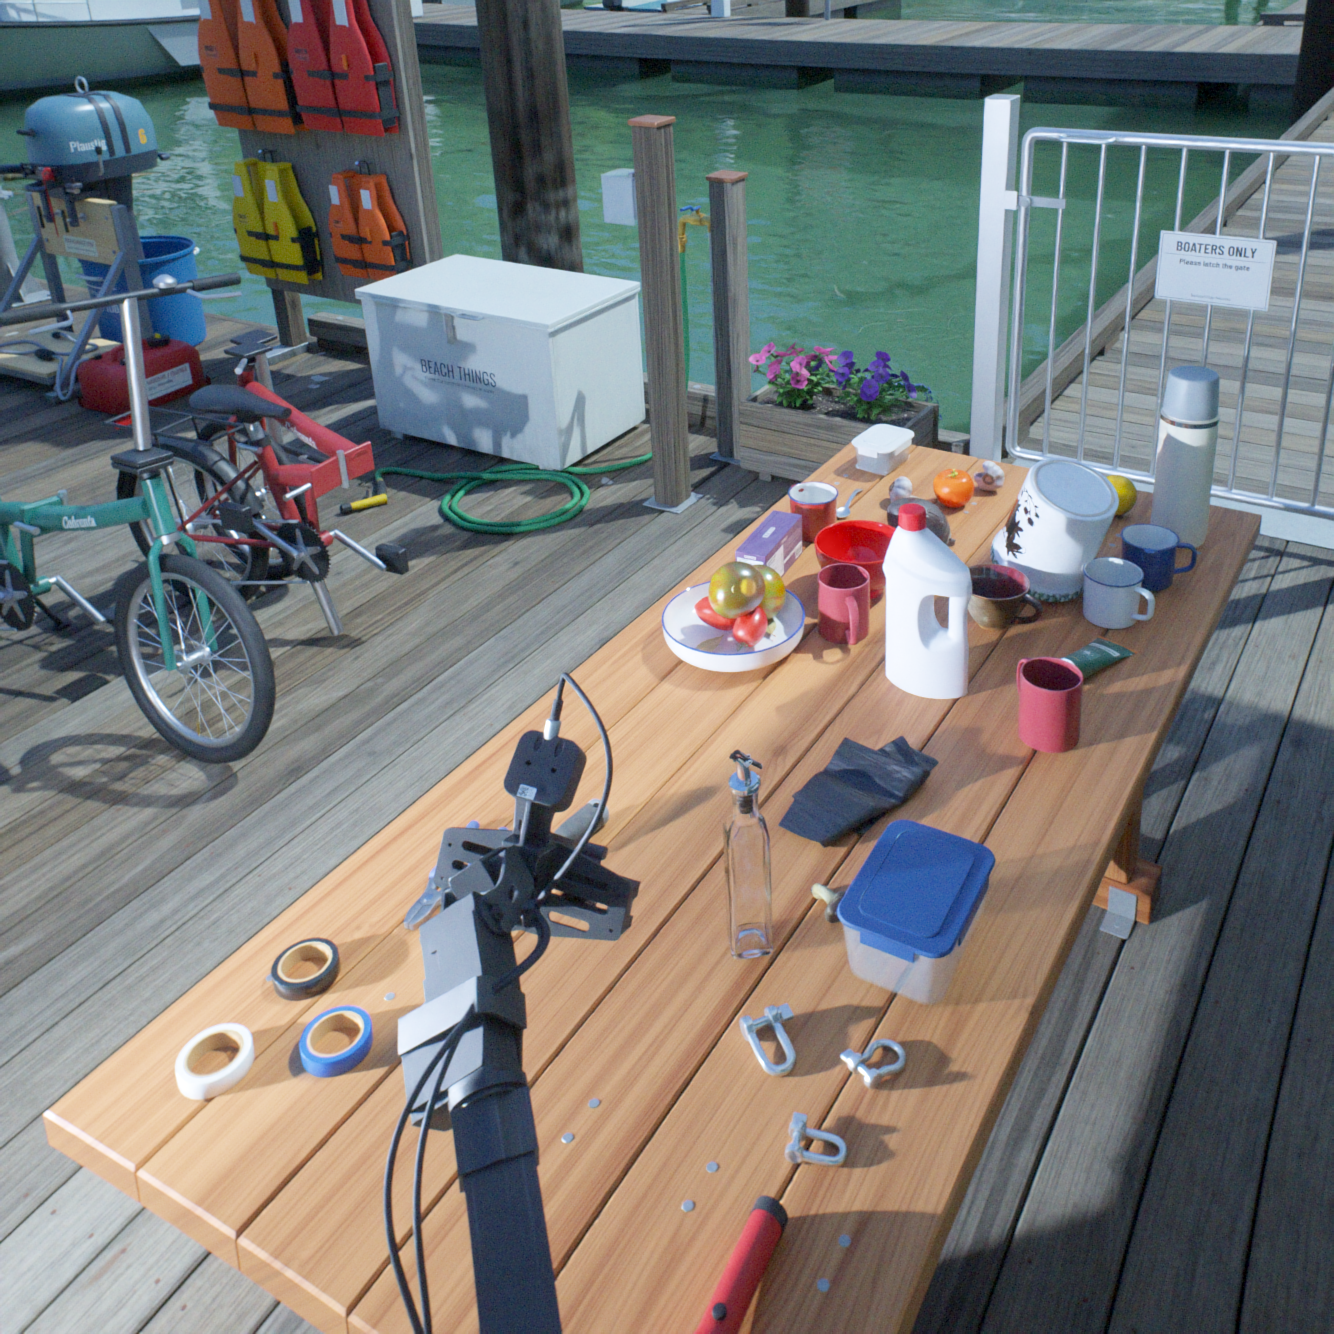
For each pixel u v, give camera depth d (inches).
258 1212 47.09
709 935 57.53
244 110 195.55
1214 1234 76.54
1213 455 86.59
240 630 110.74
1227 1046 87.65
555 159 200.45
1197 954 94.69
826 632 78.63
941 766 67.73
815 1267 44.39
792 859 61.70
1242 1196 78.51
